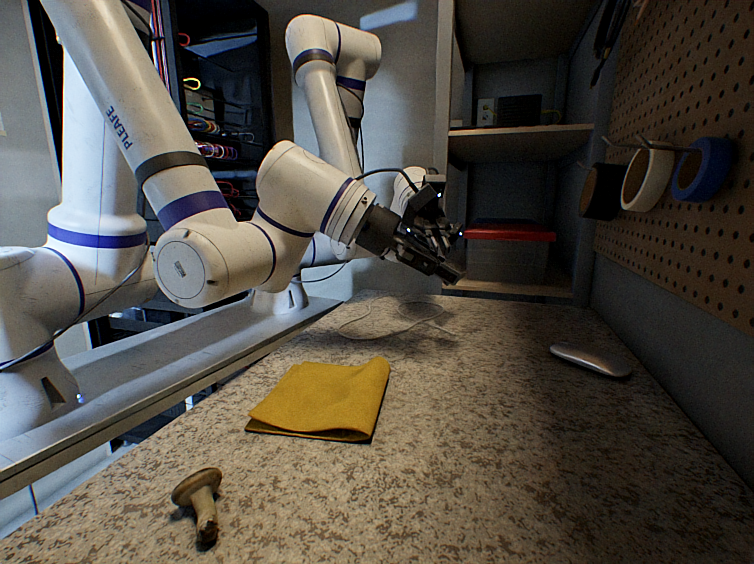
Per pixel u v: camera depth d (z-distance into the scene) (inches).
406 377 20.55
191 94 62.69
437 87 35.24
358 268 75.72
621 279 27.03
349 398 16.73
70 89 23.82
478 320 30.06
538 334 27.00
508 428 16.02
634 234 22.77
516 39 50.58
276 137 75.18
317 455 14.34
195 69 64.60
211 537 10.44
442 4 33.63
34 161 51.37
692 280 15.87
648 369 21.55
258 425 15.89
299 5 68.13
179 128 18.34
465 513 11.71
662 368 19.86
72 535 10.94
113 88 17.12
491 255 58.70
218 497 12.33
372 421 15.44
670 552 10.43
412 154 67.52
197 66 64.98
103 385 28.37
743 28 13.61
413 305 34.22
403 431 15.81
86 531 11.07
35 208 51.85
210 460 14.06
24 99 49.84
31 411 22.90
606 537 10.89
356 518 11.53
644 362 22.15
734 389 14.06
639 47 24.14
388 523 11.35
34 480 20.97
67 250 26.08
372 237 21.56
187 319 43.69
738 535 10.95
